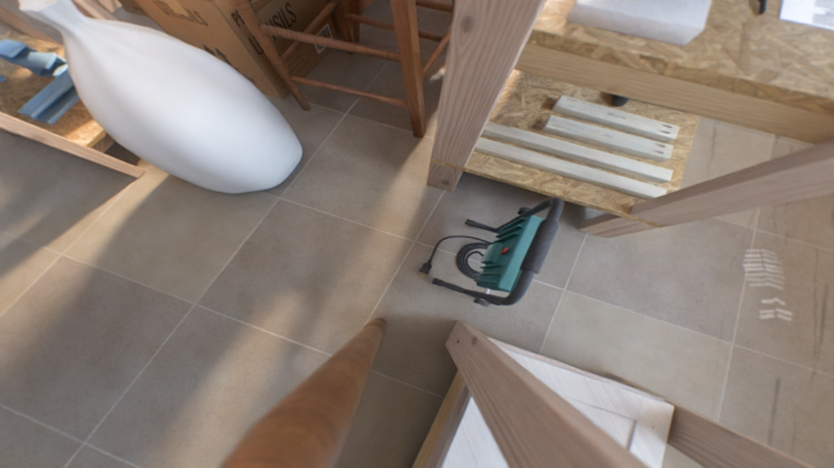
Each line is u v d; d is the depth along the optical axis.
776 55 0.264
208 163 0.504
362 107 0.819
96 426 0.565
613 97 0.613
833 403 0.580
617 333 0.623
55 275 0.662
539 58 0.304
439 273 0.665
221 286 0.654
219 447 0.554
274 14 0.656
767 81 0.254
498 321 0.630
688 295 0.649
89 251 0.680
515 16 0.244
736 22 0.278
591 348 0.613
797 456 0.551
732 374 0.597
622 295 0.649
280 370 0.598
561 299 0.647
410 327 0.626
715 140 0.785
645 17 0.254
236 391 0.585
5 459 0.547
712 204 0.415
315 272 0.665
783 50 0.266
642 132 0.582
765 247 0.686
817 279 0.662
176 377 0.593
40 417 0.570
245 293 0.649
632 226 0.576
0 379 0.592
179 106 0.426
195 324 0.627
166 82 0.406
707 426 0.392
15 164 0.757
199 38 0.668
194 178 0.556
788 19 0.279
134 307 0.639
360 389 0.252
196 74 0.435
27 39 0.713
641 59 0.270
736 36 0.272
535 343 0.616
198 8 0.566
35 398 0.581
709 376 0.596
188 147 0.461
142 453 0.551
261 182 0.628
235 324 0.627
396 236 0.694
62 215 0.710
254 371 0.597
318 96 0.832
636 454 0.406
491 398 0.296
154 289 0.652
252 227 0.701
